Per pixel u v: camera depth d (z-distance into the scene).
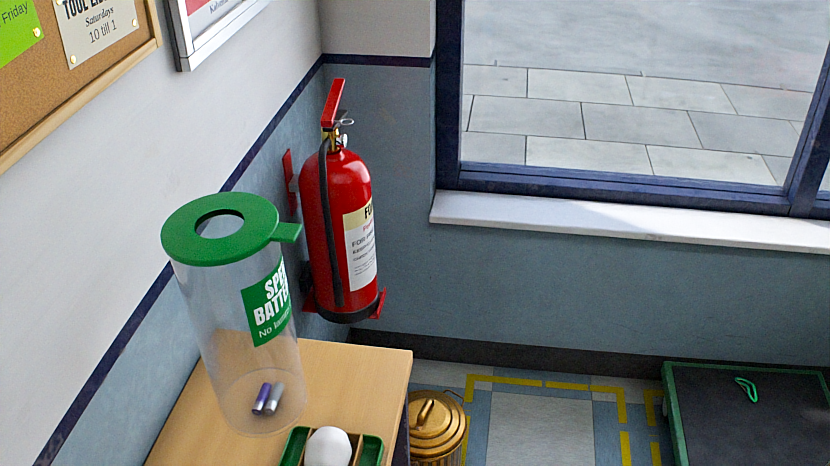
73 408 0.641
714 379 1.690
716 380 1.686
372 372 0.919
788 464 1.455
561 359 1.911
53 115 0.558
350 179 1.222
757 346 1.771
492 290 1.787
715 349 1.800
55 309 0.606
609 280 1.706
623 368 1.898
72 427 0.640
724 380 1.685
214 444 0.816
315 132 1.447
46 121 0.549
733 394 1.644
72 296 0.633
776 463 1.460
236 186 1.039
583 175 1.715
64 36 0.565
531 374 1.942
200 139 0.898
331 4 1.368
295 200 1.336
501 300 1.805
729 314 1.715
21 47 0.509
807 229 1.567
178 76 0.817
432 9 1.383
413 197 1.640
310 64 1.365
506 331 1.874
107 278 0.696
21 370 0.558
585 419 1.799
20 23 0.503
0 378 0.529
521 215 1.626
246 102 1.048
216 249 0.654
